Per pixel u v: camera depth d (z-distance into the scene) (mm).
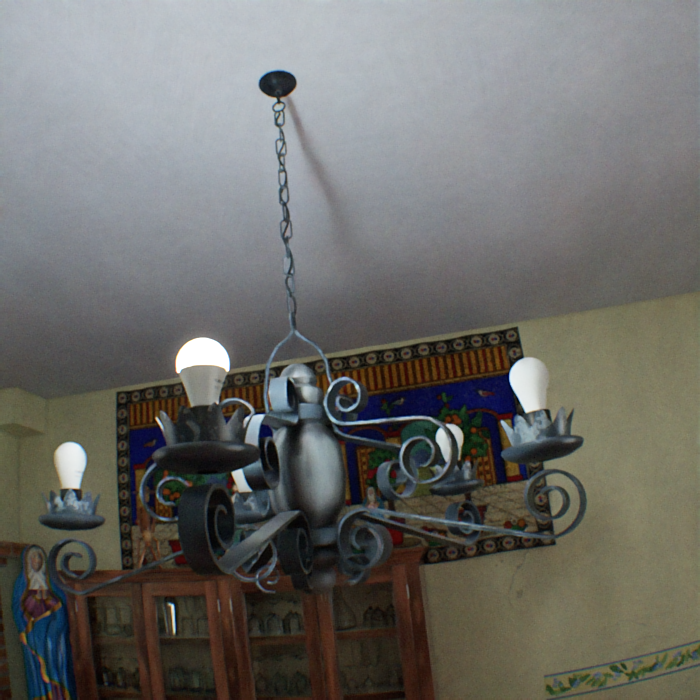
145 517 2978
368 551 1135
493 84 1458
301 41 1265
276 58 1305
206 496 641
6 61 1140
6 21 1036
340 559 1033
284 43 1265
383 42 1295
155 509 3133
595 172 1874
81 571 2803
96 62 1216
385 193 1889
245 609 2658
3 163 1466
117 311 2454
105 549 3120
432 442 976
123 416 3334
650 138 1709
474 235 2206
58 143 1444
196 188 1740
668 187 1987
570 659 2563
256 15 1176
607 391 2927
